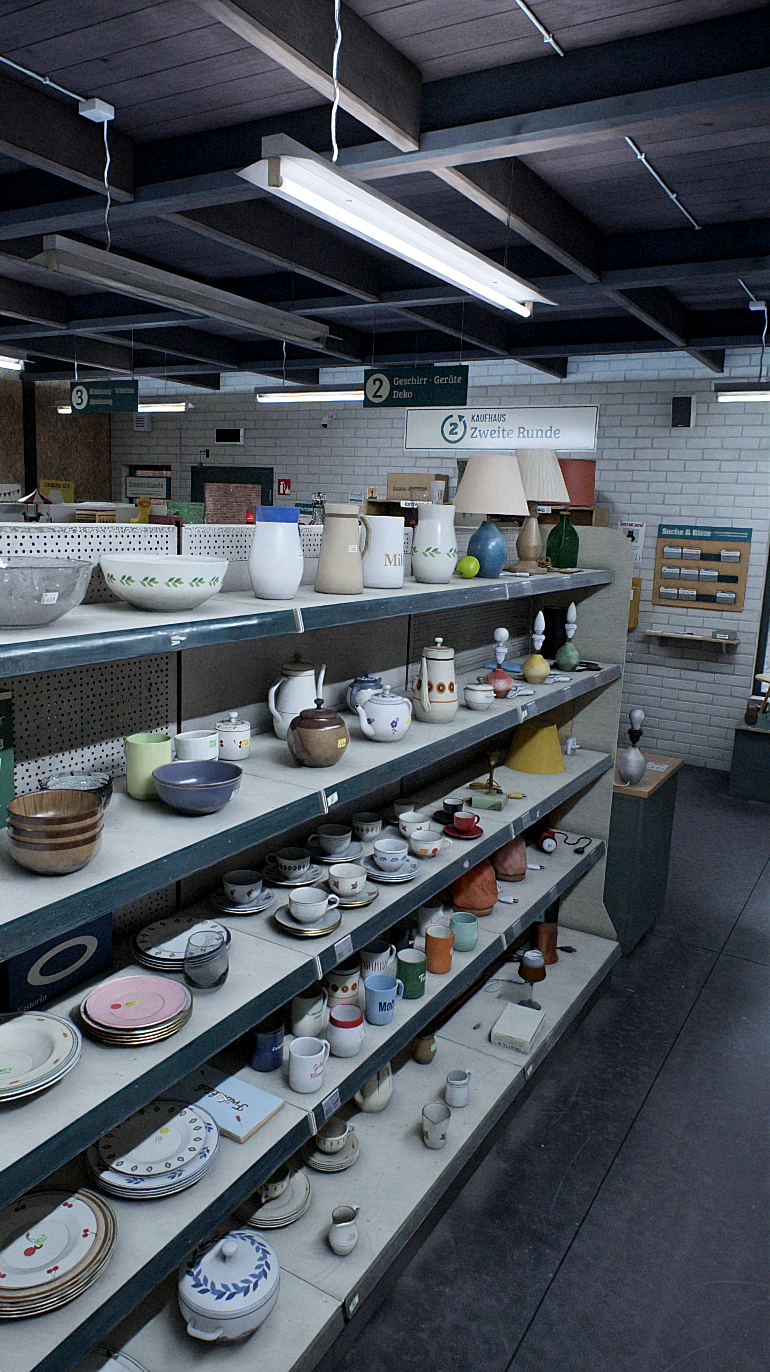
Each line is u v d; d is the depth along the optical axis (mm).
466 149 2669
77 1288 1444
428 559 2468
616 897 3690
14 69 2769
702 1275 2288
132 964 1799
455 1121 2532
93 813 1339
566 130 2508
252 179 2145
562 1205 2497
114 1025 1521
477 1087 2685
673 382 6719
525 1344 2077
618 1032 3343
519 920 2884
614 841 3663
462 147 2655
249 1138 1838
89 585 1709
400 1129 2490
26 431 8787
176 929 1896
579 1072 3093
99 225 4328
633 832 3618
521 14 2340
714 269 3898
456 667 3303
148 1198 1670
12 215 3615
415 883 2245
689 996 3617
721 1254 2355
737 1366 2047
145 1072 1463
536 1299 2196
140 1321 1880
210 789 1576
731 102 2301
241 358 7377
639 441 6897
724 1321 2160
